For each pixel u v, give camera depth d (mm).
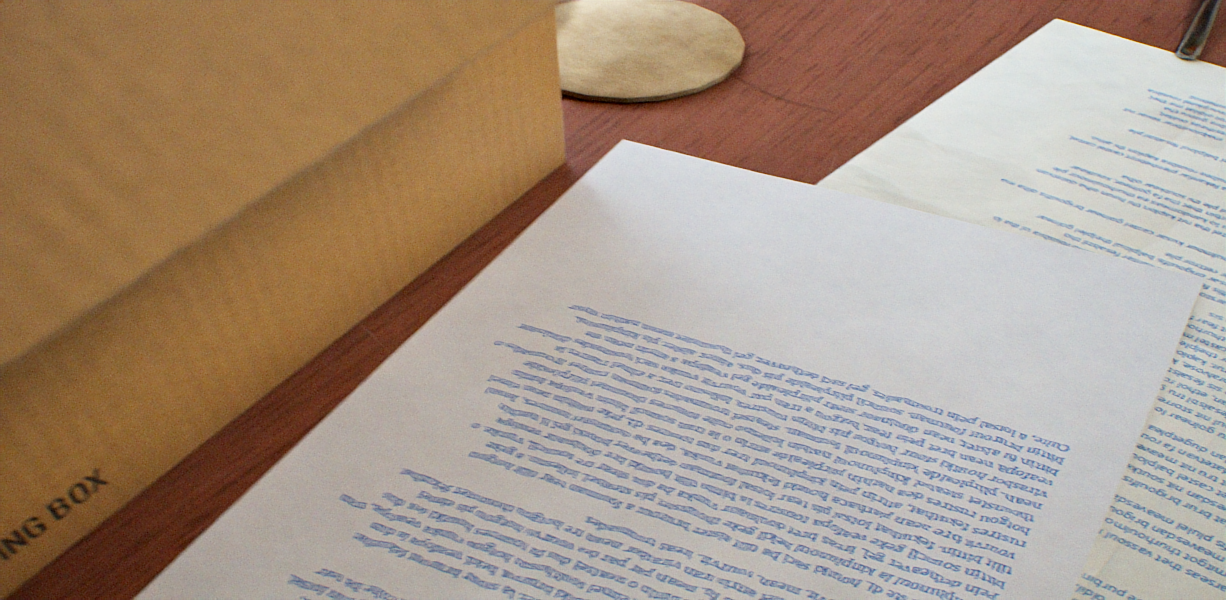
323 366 415
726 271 447
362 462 384
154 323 344
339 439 391
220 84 207
